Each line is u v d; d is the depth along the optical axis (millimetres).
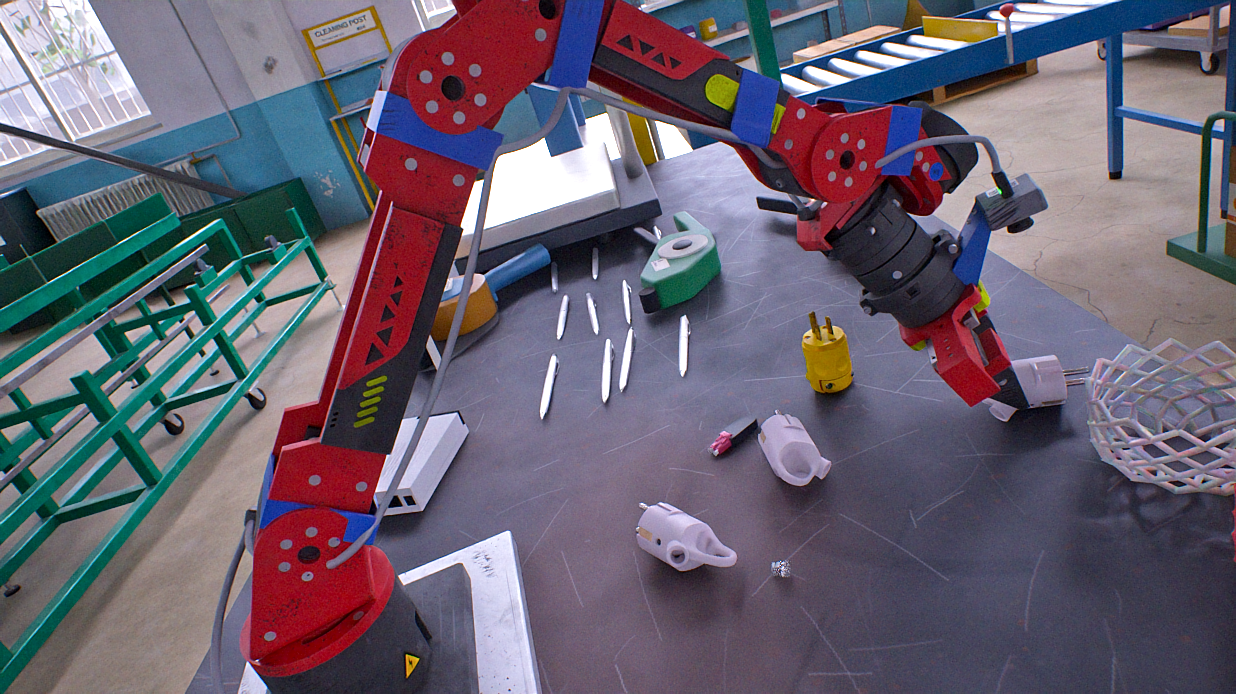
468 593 523
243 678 526
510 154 2644
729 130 415
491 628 497
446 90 367
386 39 6191
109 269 6204
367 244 419
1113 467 480
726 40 5903
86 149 6294
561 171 1355
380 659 429
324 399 436
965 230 511
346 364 377
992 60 2056
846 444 581
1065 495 471
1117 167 2754
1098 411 500
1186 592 390
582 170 1310
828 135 447
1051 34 2035
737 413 663
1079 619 395
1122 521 441
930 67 2054
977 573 440
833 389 641
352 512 404
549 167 1420
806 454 547
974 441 540
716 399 694
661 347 821
